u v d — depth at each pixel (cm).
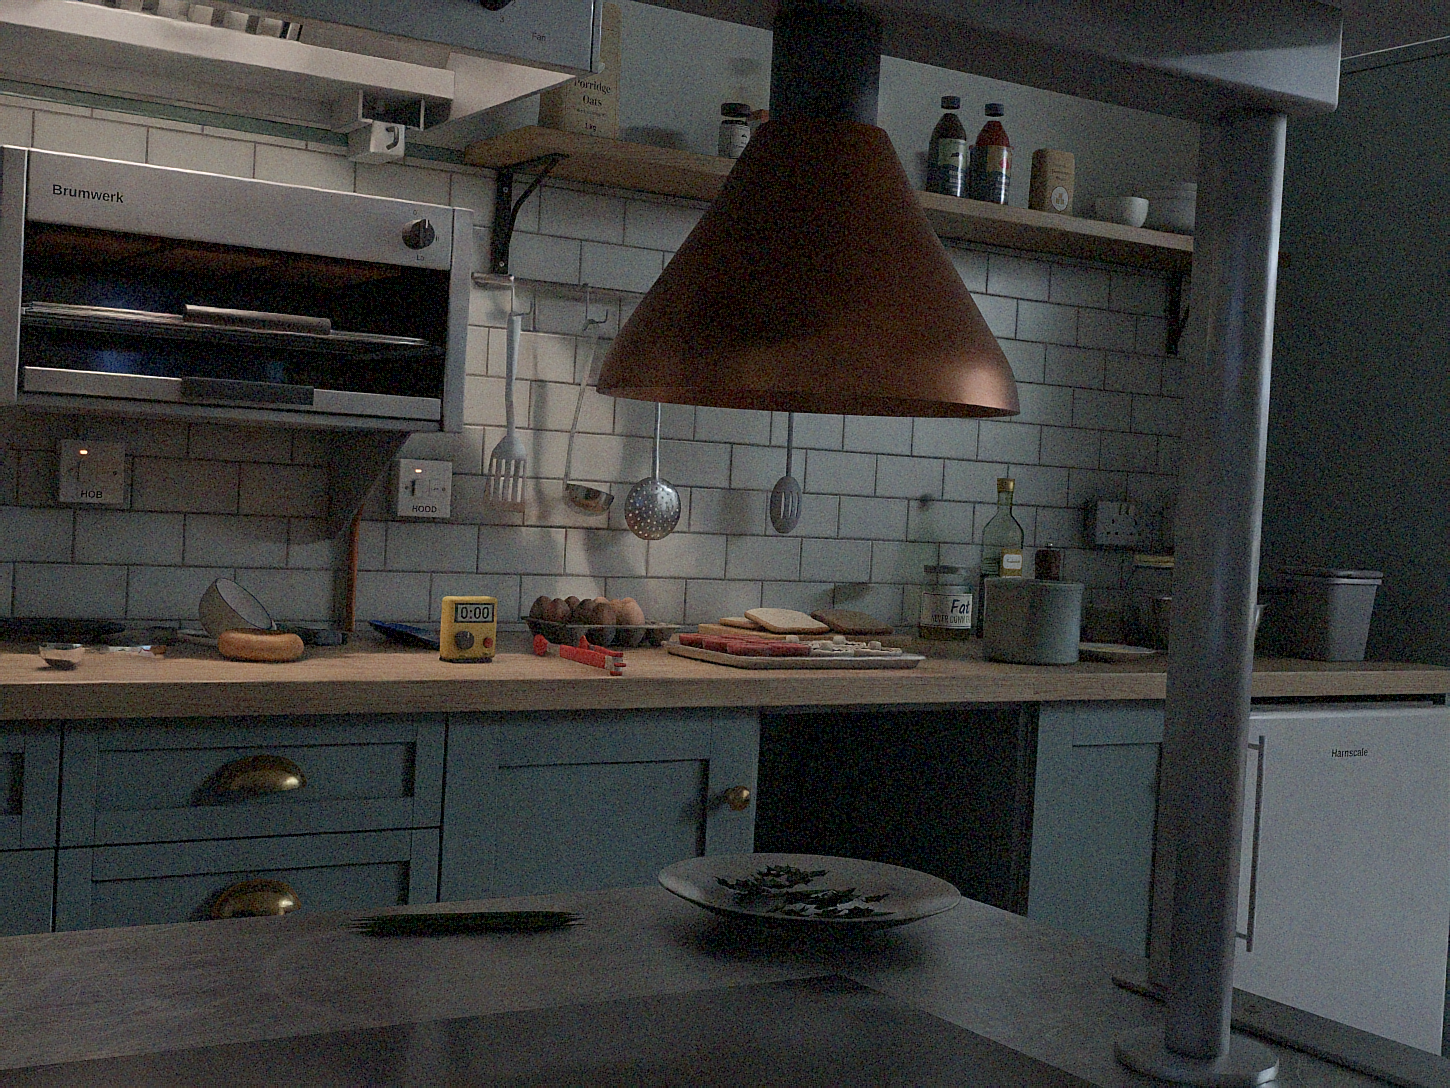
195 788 208.6
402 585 282.4
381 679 214.8
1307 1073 80.1
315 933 95.0
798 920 96.0
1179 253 338.8
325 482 275.1
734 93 310.4
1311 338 361.3
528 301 291.2
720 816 245.4
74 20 236.5
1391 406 345.0
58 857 200.3
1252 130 78.4
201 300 261.3
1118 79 74.2
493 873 229.0
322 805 215.9
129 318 226.2
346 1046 76.3
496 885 229.3
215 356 262.7
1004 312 342.9
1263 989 296.6
